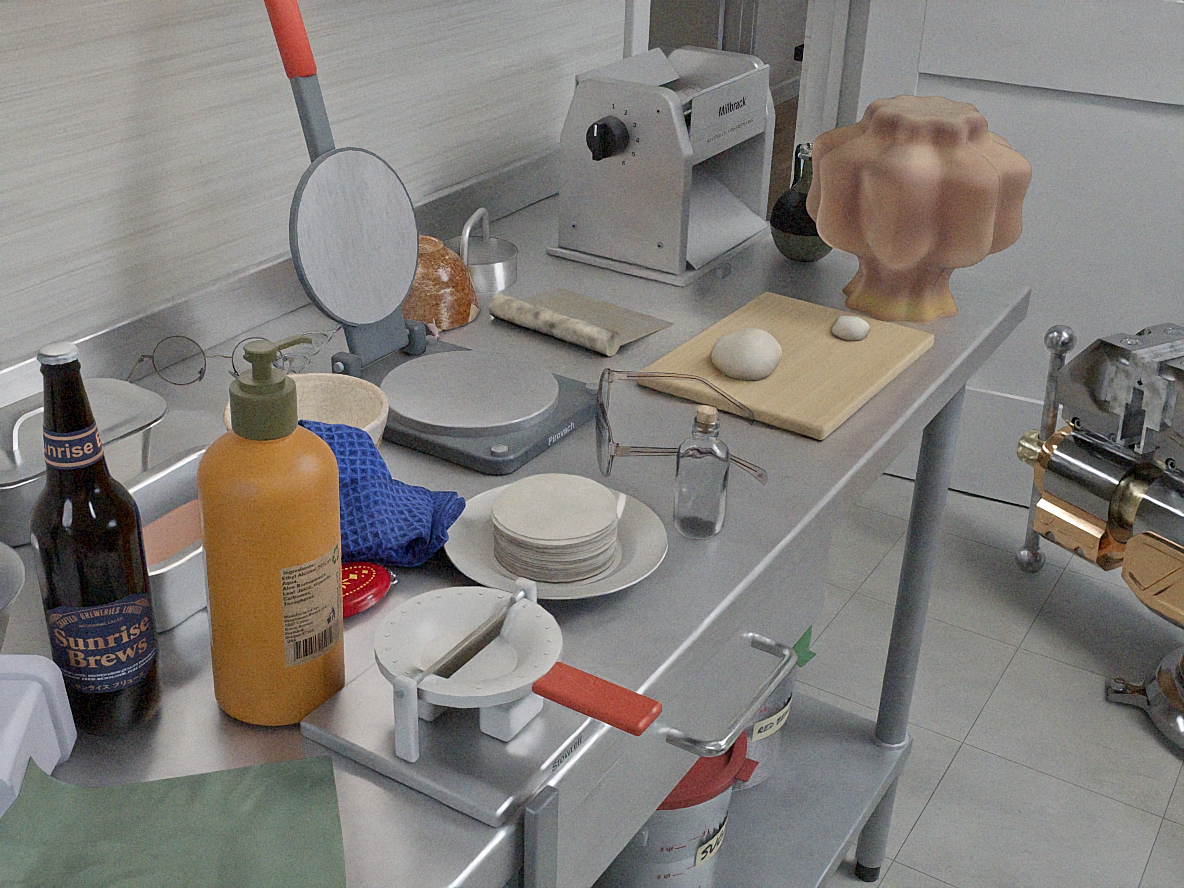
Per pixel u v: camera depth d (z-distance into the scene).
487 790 0.772
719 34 5.504
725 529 1.053
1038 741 2.191
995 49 2.503
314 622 0.809
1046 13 2.441
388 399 1.176
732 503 1.088
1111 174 2.517
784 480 1.124
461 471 1.121
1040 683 2.325
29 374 1.148
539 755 0.799
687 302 1.464
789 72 5.882
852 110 2.710
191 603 0.917
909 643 1.720
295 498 0.767
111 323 1.217
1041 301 2.668
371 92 1.447
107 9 1.137
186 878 0.720
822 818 1.678
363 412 1.101
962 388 1.563
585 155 1.508
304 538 0.781
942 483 1.616
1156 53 2.390
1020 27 2.469
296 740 0.822
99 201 1.183
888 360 1.310
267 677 0.812
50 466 0.749
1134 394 2.222
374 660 0.894
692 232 1.560
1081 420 2.364
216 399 1.224
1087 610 2.524
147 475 0.968
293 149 1.369
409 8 1.463
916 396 1.274
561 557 0.961
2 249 1.113
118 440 1.013
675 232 1.485
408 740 0.781
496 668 0.815
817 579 1.210
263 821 0.758
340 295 1.188
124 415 1.050
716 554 1.021
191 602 0.916
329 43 1.373
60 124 1.128
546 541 0.955
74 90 1.131
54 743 0.779
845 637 2.426
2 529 0.982
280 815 0.763
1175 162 2.461
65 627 0.778
